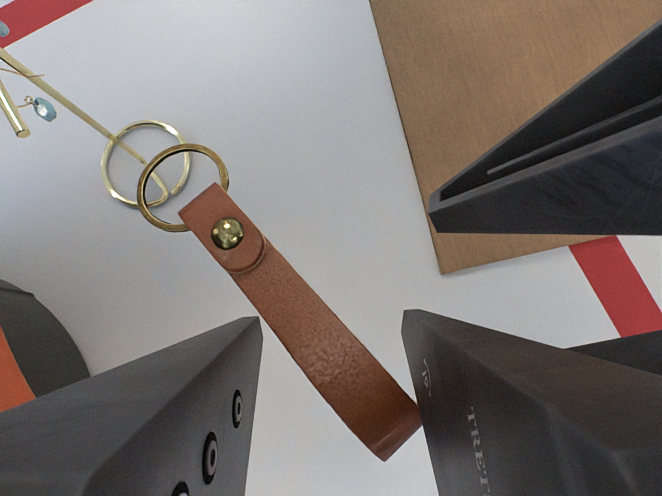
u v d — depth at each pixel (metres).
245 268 0.126
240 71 0.269
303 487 0.236
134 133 0.265
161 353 0.077
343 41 0.271
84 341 0.248
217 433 0.071
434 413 0.090
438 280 0.250
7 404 0.143
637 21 0.267
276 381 0.244
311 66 0.269
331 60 0.270
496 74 0.262
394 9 0.269
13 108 0.122
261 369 0.245
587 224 0.056
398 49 0.266
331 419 0.241
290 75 0.269
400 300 0.249
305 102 0.266
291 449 0.239
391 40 0.266
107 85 0.269
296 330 0.114
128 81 0.269
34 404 0.051
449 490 0.081
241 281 0.127
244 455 0.092
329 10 0.274
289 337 0.114
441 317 0.105
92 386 0.058
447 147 0.257
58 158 0.263
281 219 0.256
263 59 0.270
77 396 0.053
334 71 0.269
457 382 0.073
